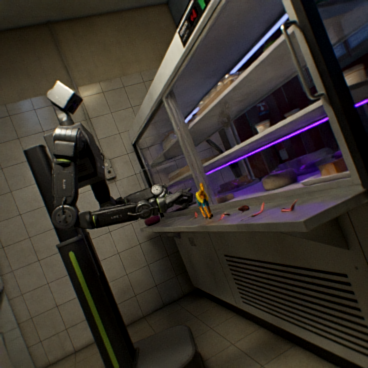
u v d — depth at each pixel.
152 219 2.523
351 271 1.000
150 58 3.031
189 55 1.340
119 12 2.987
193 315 2.360
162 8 3.129
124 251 2.752
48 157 1.364
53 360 2.493
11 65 2.645
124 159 2.841
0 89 2.599
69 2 2.632
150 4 3.075
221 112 1.280
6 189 2.526
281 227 0.806
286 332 1.571
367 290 0.968
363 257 0.935
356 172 0.804
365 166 0.770
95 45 2.882
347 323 1.107
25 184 2.572
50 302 2.532
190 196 1.238
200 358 1.404
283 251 1.307
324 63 0.768
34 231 2.554
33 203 2.574
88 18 2.890
